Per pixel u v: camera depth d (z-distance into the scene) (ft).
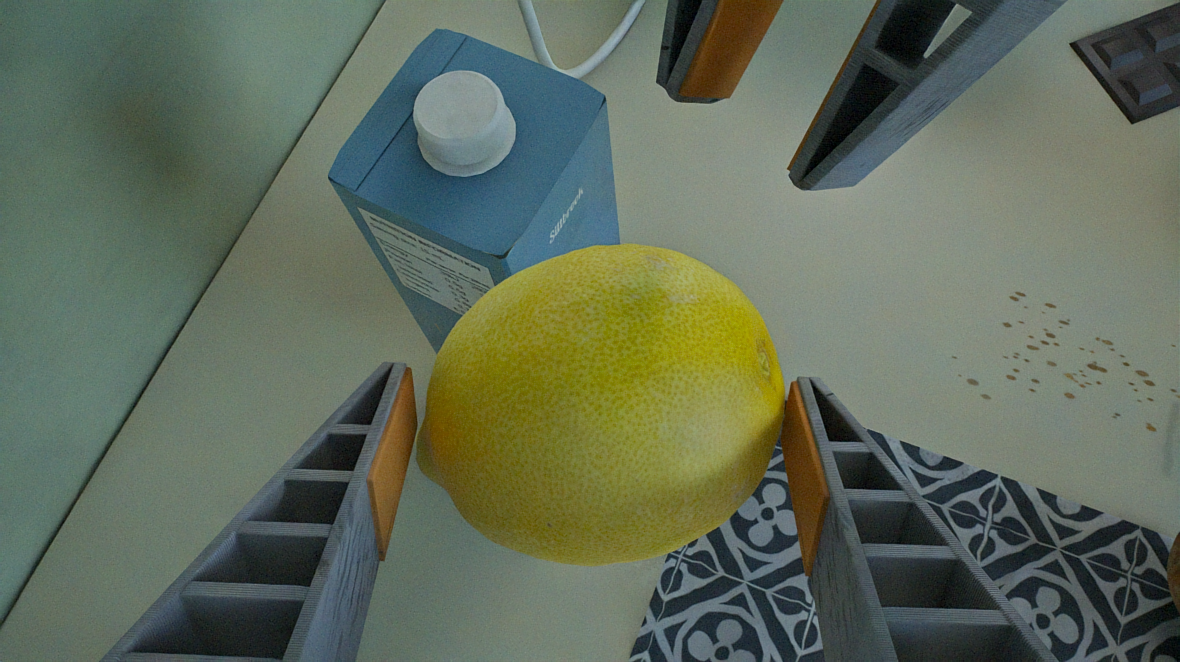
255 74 1.655
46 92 1.250
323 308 1.670
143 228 1.516
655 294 0.510
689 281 0.526
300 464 0.481
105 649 1.455
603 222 1.200
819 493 0.483
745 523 1.460
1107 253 1.606
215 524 1.524
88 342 1.483
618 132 1.777
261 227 1.748
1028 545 1.415
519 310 0.521
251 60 1.631
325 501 0.478
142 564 1.506
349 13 1.868
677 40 0.479
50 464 1.491
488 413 0.506
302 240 1.730
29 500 1.473
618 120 1.788
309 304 1.675
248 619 0.410
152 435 1.595
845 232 1.658
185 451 1.579
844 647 0.437
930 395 1.527
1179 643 1.345
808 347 1.575
